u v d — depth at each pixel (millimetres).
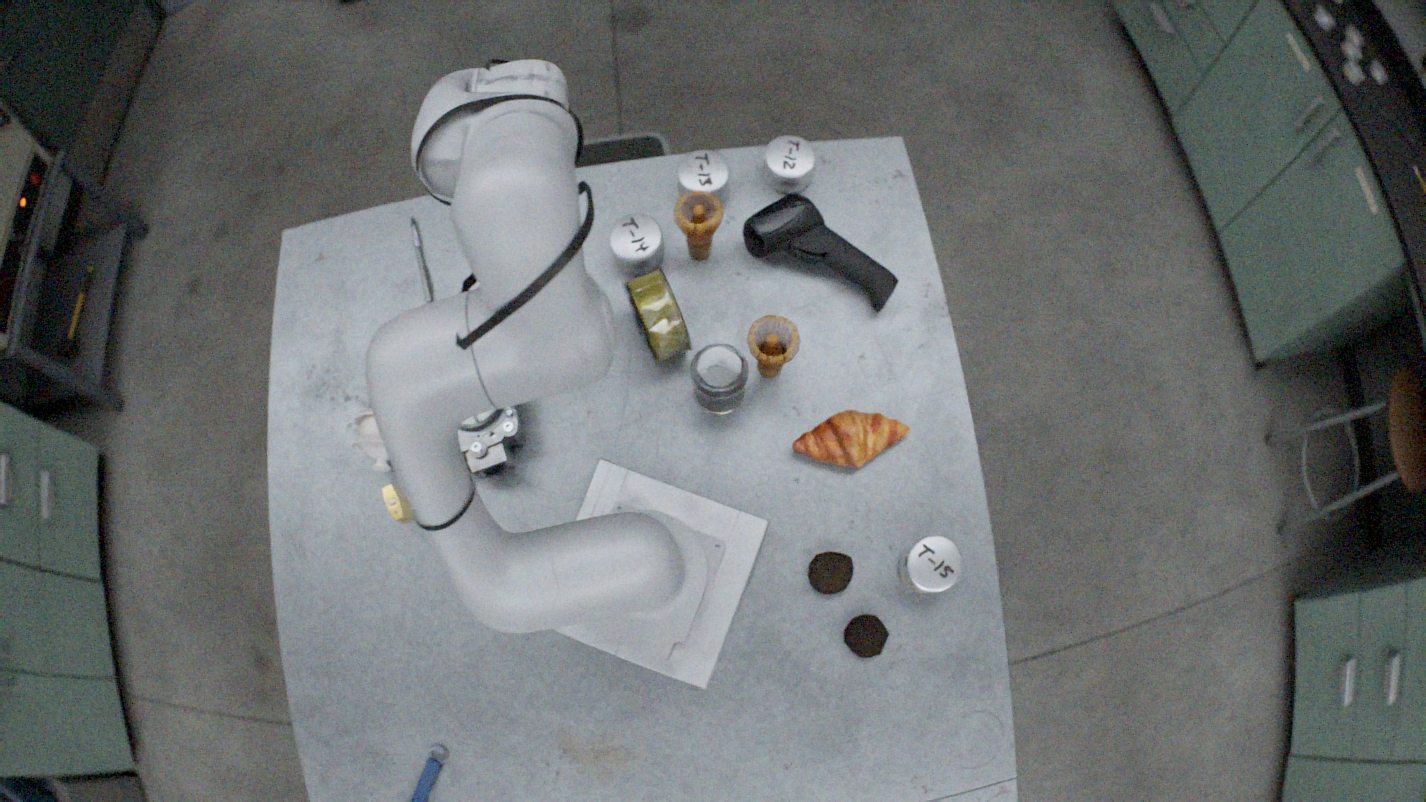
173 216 1964
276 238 1922
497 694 808
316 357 917
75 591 1371
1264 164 1494
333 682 804
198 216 1958
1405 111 1070
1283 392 1786
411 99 2038
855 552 852
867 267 899
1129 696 1577
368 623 826
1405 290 1178
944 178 1948
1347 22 1145
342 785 766
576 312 454
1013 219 1917
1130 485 1724
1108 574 1666
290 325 929
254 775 1510
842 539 856
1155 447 1749
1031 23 2125
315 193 1958
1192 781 1491
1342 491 1696
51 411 1783
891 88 2028
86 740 1179
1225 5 1423
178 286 1892
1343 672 1178
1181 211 1940
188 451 1752
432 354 453
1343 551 1643
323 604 831
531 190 411
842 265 903
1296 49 1183
